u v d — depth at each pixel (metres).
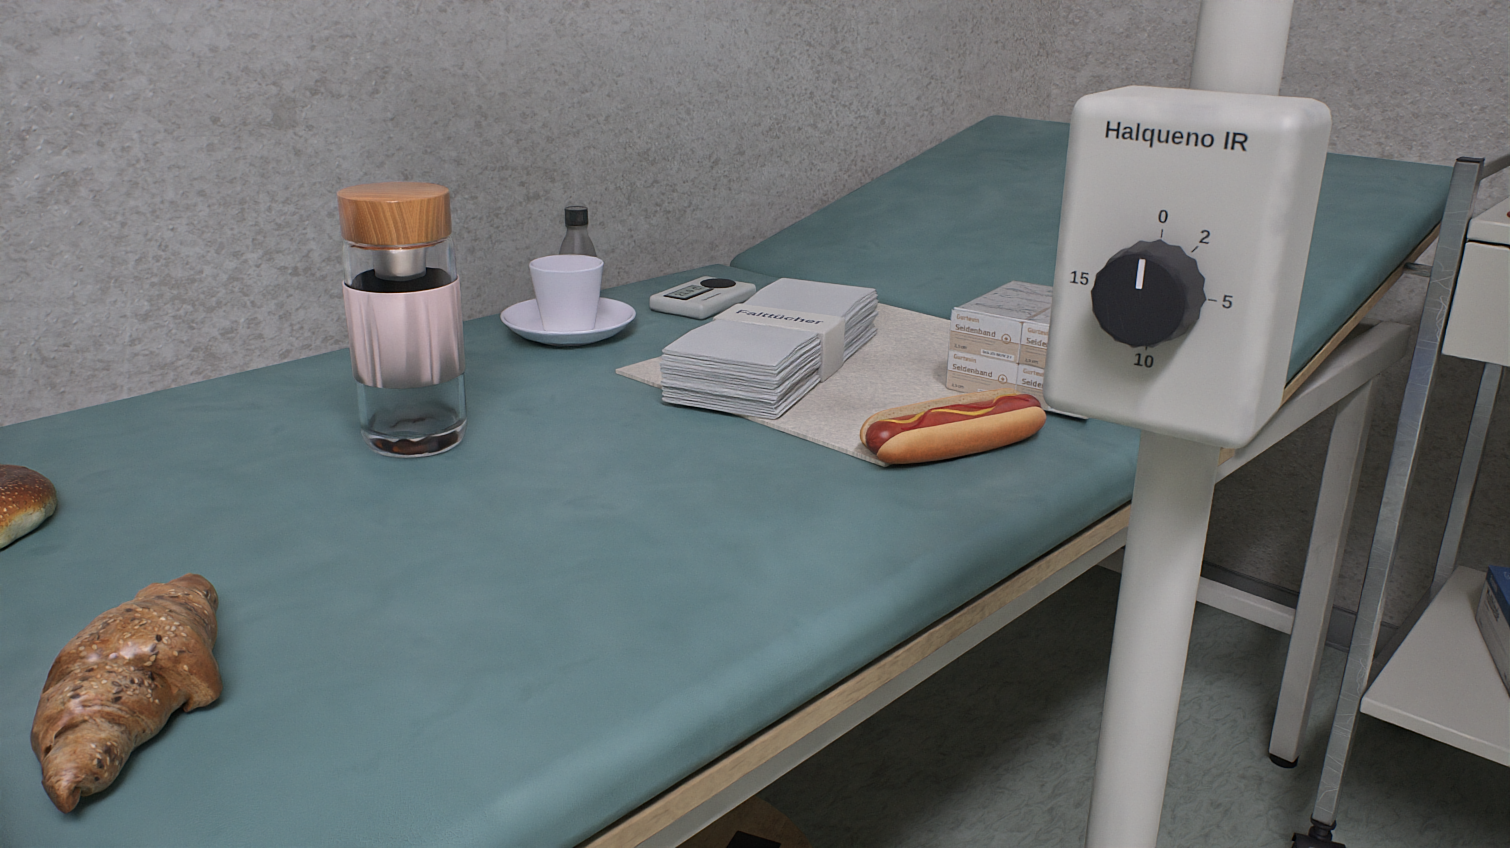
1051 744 1.571
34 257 0.907
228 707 0.553
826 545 0.716
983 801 1.462
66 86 0.894
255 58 0.990
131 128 0.934
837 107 1.538
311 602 0.643
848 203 1.484
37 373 0.929
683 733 0.560
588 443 0.859
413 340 0.790
